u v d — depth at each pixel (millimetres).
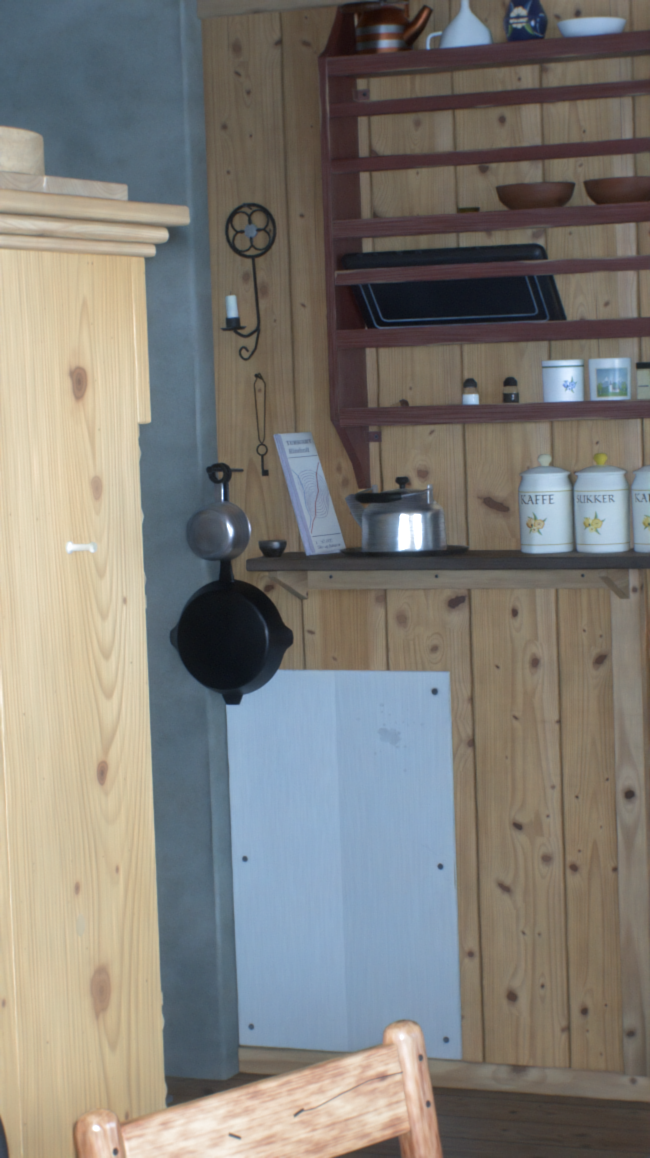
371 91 5408
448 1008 5486
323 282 5480
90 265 2416
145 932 2508
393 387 5440
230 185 5543
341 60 5265
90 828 2412
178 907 5634
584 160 5249
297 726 5566
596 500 5154
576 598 5327
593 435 5286
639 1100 5344
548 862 5394
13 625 2289
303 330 5506
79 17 5558
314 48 5447
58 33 5579
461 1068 5485
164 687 5606
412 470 5439
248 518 5587
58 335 2362
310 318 5498
